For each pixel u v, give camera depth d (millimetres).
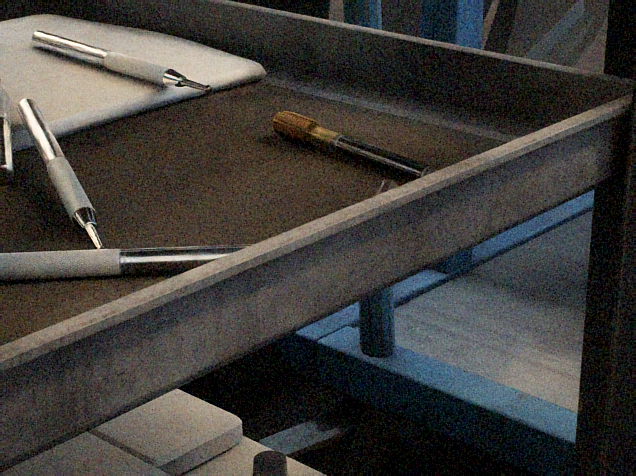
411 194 483
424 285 1236
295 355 1155
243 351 443
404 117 684
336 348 1120
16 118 645
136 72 707
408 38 693
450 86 682
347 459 1153
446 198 507
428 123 674
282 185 591
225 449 697
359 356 1105
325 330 1149
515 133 658
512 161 535
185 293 410
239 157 627
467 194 517
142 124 675
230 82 728
